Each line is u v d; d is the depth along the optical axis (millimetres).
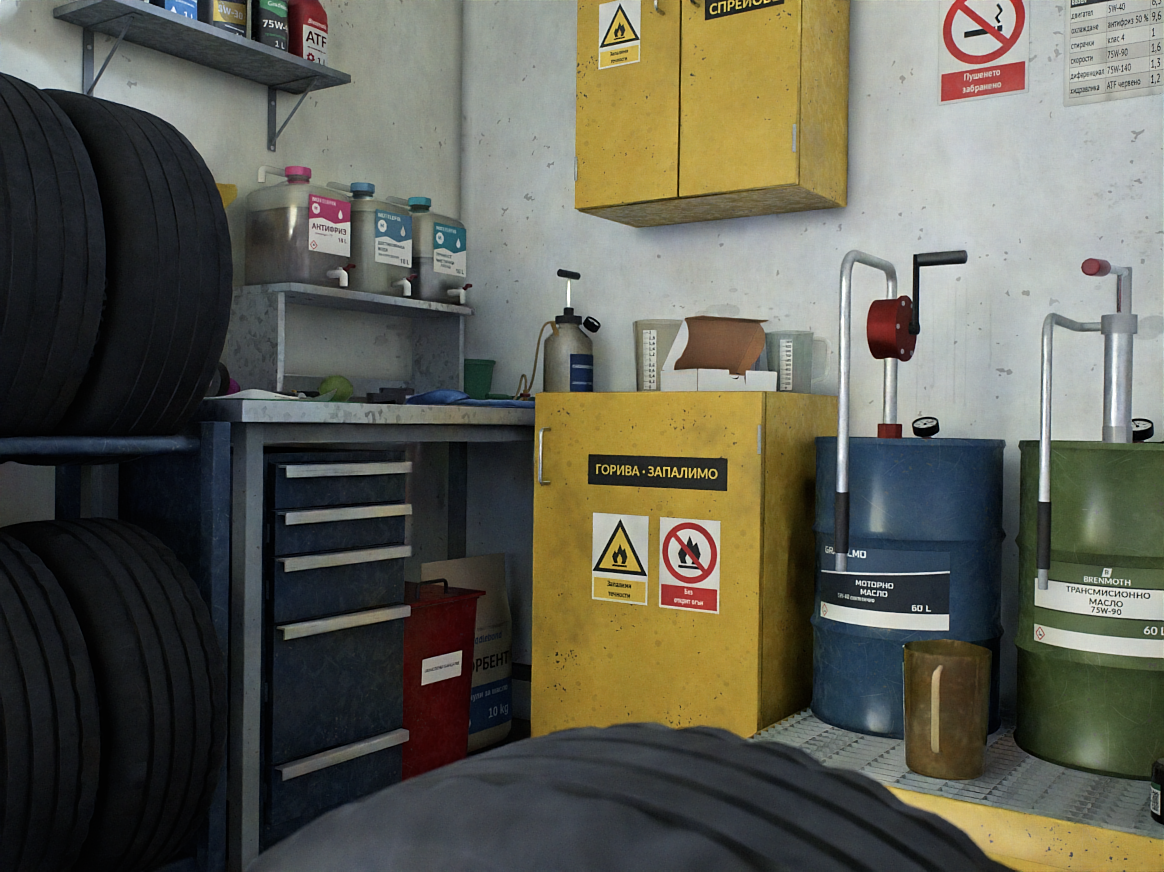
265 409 2094
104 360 1801
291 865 574
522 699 3326
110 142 1818
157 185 1835
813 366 2815
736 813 513
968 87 2600
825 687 2384
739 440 2420
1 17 2295
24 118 1695
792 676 2537
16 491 2335
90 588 1840
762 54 2560
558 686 2687
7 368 1656
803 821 519
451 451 3338
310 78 2768
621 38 2772
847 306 2125
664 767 559
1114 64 2427
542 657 2714
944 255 2271
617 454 2595
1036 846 1840
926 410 2656
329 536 2296
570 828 493
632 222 3014
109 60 2406
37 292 1647
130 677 1802
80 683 1732
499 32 3379
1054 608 2113
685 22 2672
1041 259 2512
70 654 1736
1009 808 1882
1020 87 2535
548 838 494
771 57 2547
